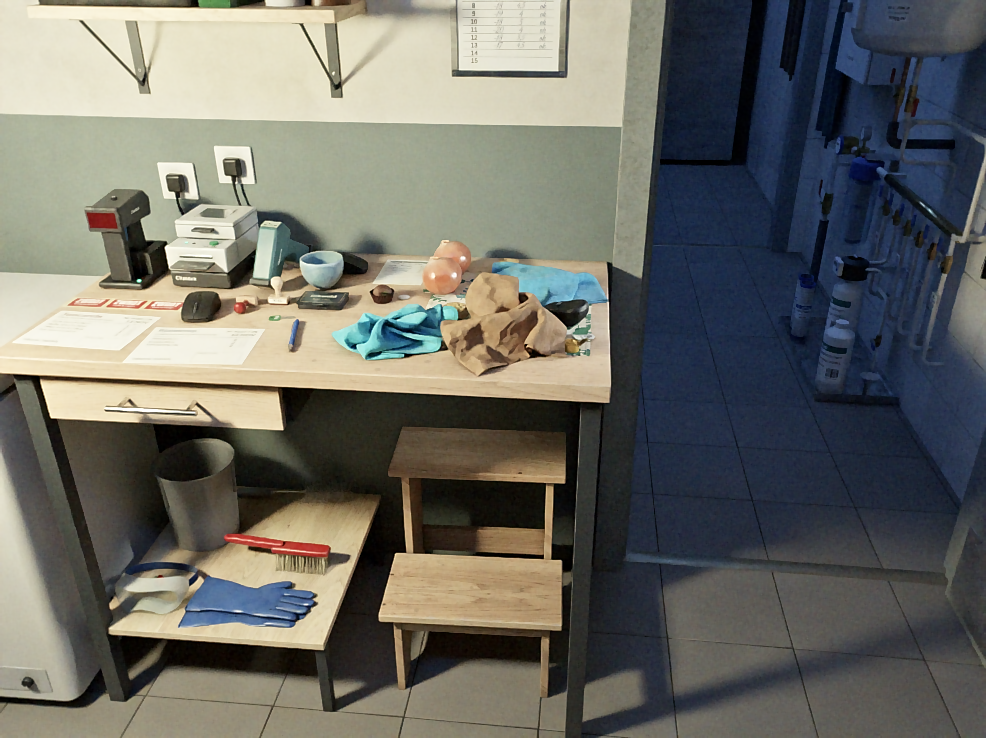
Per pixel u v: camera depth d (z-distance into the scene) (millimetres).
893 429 2968
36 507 1708
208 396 1524
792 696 1942
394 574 1943
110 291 1768
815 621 2149
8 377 1606
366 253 1974
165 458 2072
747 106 6353
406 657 1955
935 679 1987
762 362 3432
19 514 1666
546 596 1875
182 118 1875
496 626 1816
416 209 1911
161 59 1821
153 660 2049
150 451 2148
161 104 1866
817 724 1875
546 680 1913
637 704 1922
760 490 2649
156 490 2189
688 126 6177
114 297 1739
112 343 1543
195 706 1927
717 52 5928
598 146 1801
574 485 2211
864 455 2823
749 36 6423
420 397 2140
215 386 1513
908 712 1904
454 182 1872
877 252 3200
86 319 1639
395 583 1916
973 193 2606
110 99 1874
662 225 5034
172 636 1836
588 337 1549
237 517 2115
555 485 2218
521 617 1819
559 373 1430
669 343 3595
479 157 1840
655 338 3640
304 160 1887
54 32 1821
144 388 1532
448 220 1914
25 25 1821
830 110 4012
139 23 1792
